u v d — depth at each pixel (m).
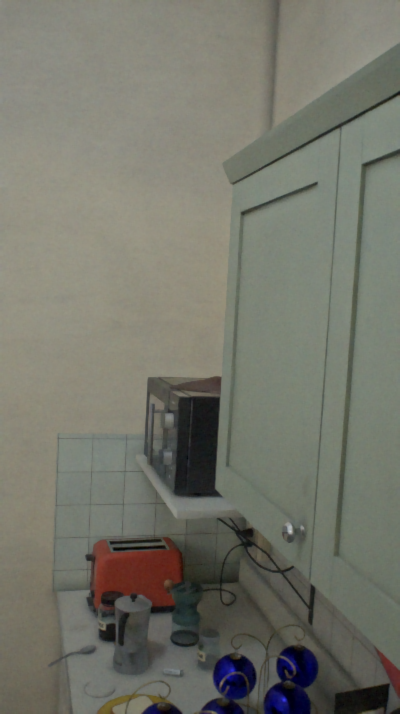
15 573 2.117
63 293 2.081
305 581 1.811
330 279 1.008
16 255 2.036
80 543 2.161
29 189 2.029
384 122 0.867
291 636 1.837
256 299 1.350
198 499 1.680
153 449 1.952
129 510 2.193
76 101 2.041
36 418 2.093
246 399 1.388
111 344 2.132
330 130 1.024
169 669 1.681
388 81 0.836
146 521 2.211
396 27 1.451
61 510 2.136
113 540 2.090
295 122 1.106
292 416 1.150
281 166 1.219
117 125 2.079
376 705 1.284
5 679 2.137
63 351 2.096
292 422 1.149
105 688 1.604
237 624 1.979
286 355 1.186
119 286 2.123
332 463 0.979
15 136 2.005
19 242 2.035
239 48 2.155
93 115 2.058
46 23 1.999
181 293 2.176
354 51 1.641
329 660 1.620
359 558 0.907
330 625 1.657
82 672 1.669
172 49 2.101
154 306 2.157
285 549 1.138
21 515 2.106
